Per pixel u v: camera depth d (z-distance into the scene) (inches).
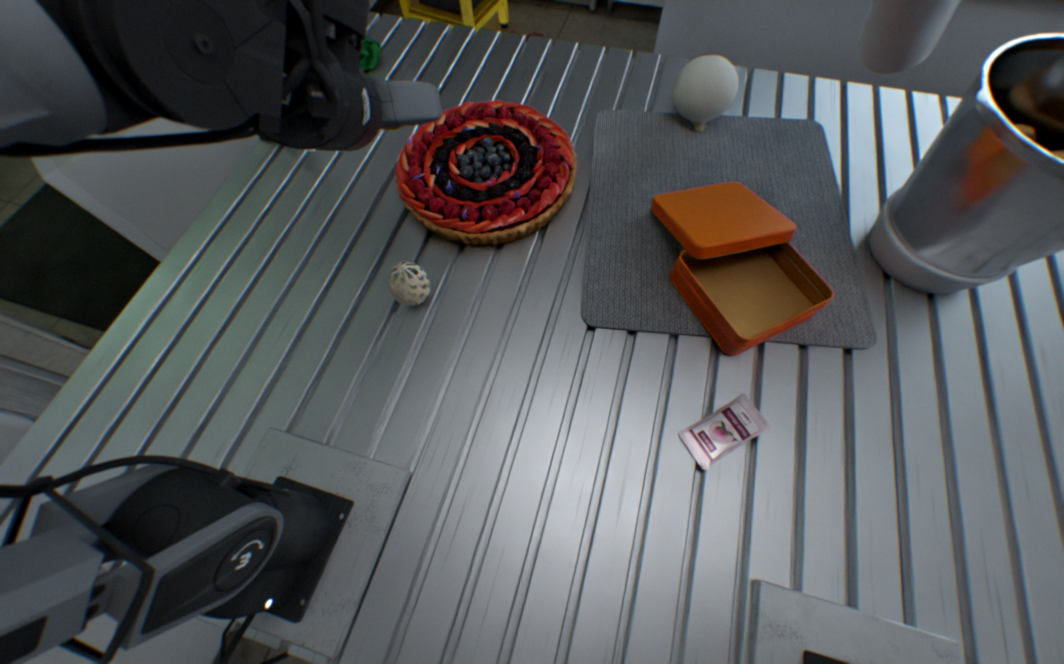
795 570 14.99
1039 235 14.21
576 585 15.04
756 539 15.08
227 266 20.94
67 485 16.54
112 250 60.78
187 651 33.79
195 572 9.11
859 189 21.74
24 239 62.08
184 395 17.96
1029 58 15.23
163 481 10.48
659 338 18.50
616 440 16.69
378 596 14.65
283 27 7.03
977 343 18.38
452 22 73.28
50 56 4.95
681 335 18.53
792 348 18.13
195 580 9.20
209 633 35.63
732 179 22.04
